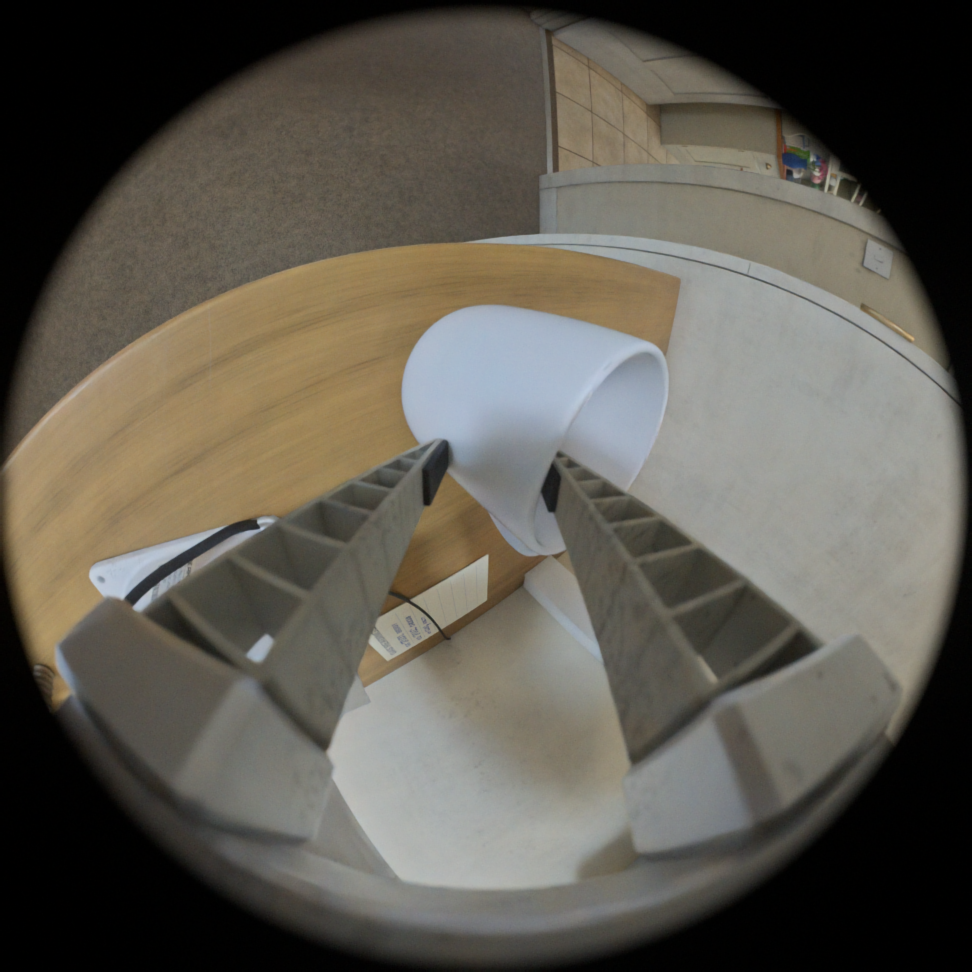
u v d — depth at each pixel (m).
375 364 0.123
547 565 0.404
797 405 0.197
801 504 0.227
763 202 0.291
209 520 0.103
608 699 0.289
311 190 0.451
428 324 0.127
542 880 0.121
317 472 0.134
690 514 0.393
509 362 0.076
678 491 0.399
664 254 0.248
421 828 0.178
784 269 0.370
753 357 0.222
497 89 0.400
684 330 0.281
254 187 0.345
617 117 0.611
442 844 0.163
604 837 0.154
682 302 0.262
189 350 0.066
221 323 0.070
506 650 0.353
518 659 0.342
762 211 0.313
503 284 0.136
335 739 0.253
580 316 0.185
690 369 0.301
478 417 0.081
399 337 0.123
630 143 0.762
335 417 0.125
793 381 0.190
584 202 0.733
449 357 0.092
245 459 0.105
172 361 0.063
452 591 0.289
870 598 0.138
